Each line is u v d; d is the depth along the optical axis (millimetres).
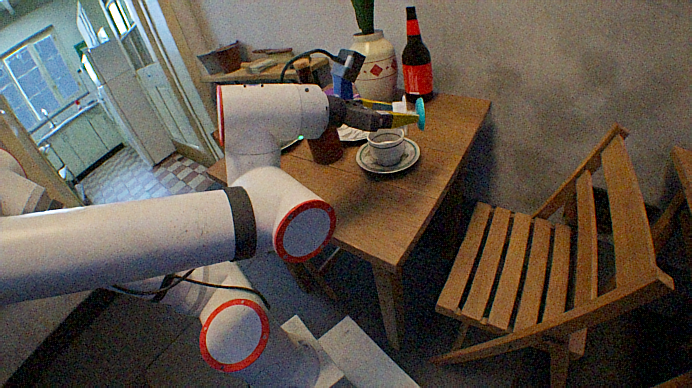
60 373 1024
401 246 425
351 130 728
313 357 473
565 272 538
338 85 378
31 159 902
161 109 2249
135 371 1027
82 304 1237
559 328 357
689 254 309
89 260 167
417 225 448
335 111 376
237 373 318
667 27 287
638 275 238
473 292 586
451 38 686
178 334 1166
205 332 362
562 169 690
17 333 909
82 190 2497
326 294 1196
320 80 1136
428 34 722
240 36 1254
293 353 413
